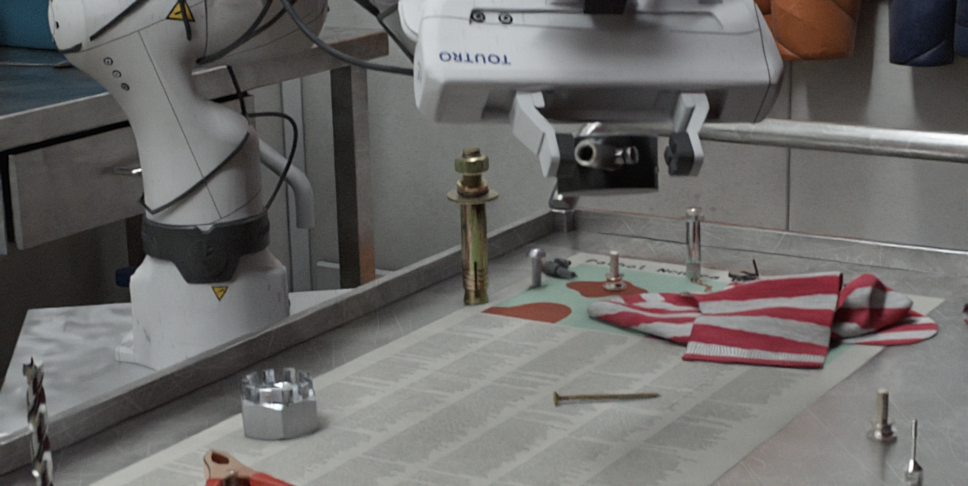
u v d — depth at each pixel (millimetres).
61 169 2162
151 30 1615
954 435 1116
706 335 1292
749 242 1553
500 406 1187
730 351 1278
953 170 2747
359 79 2681
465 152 1389
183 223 1678
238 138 1677
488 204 3206
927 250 1471
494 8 981
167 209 1680
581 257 1547
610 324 1357
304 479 1072
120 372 1710
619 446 1111
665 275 1485
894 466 1069
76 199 2189
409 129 3257
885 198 2815
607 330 1343
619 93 980
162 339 1709
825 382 1217
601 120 984
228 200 1680
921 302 1393
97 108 2185
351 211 2721
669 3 1005
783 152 2886
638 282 1467
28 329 1854
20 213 2114
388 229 3334
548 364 1269
